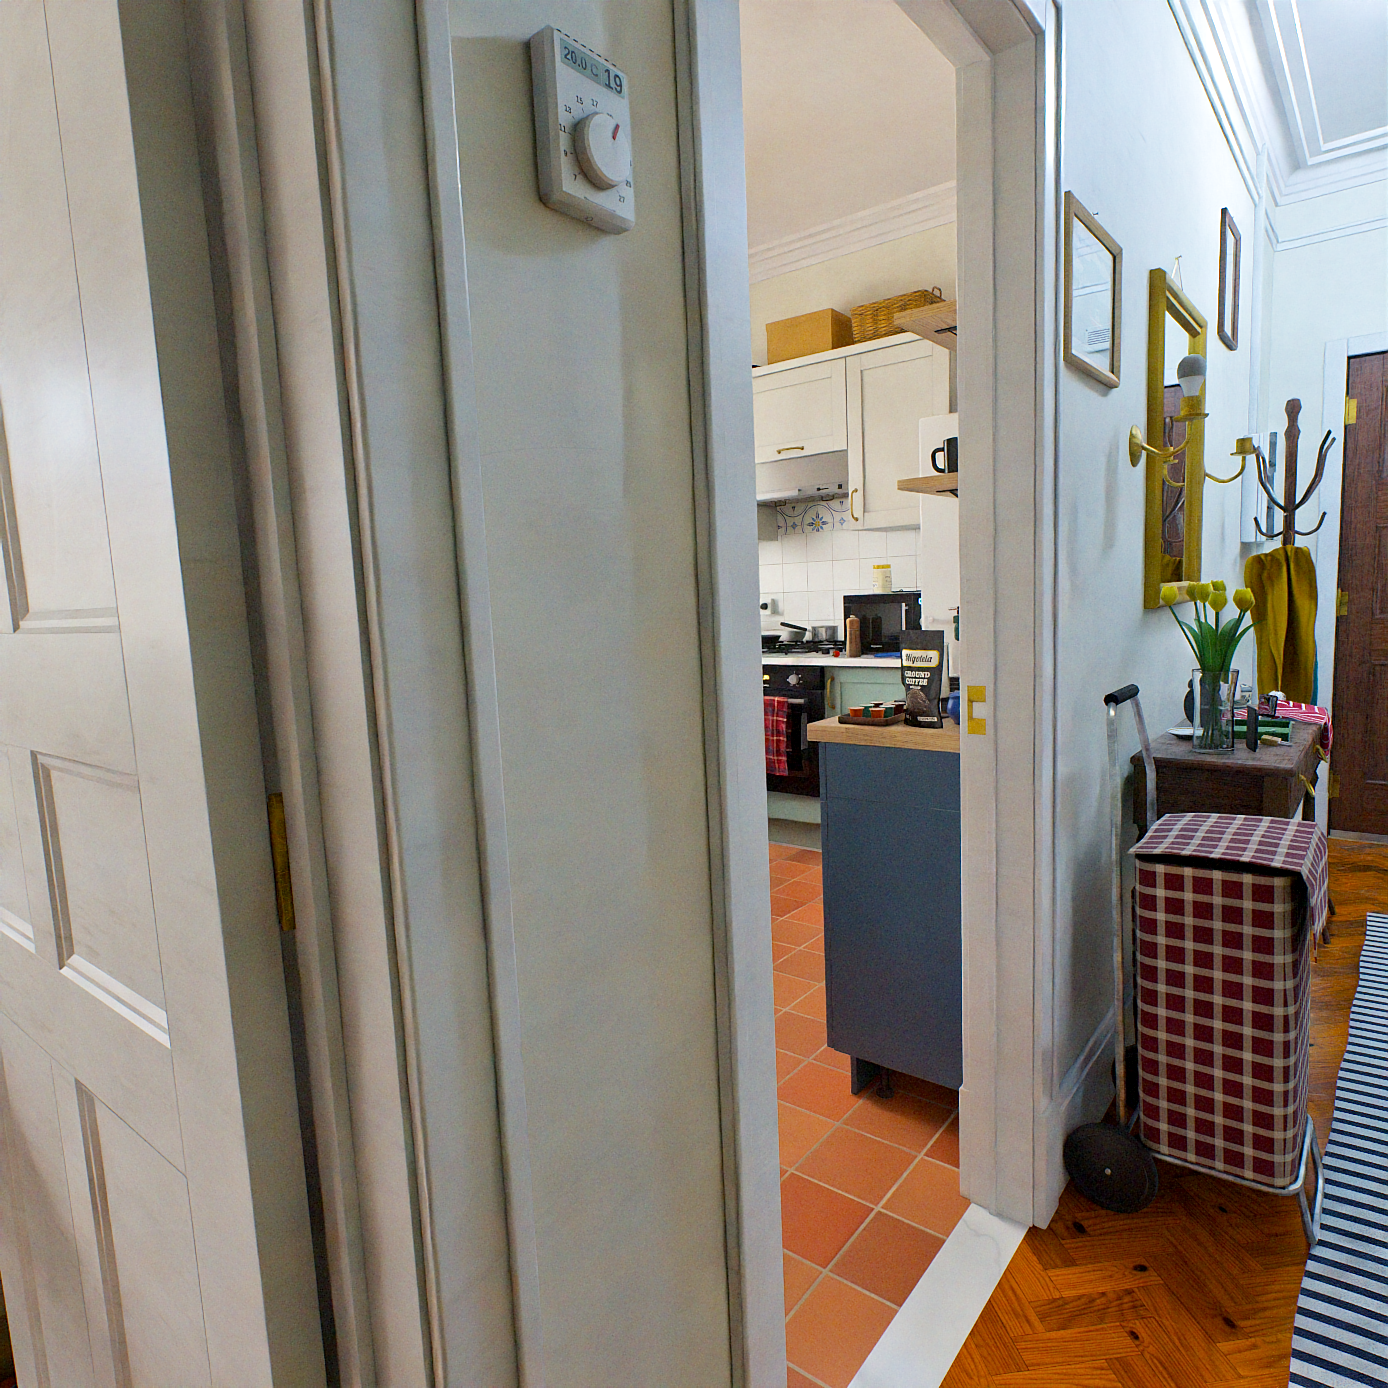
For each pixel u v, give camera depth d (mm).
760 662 854
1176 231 2297
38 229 687
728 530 805
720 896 824
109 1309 906
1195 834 1683
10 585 818
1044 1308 1481
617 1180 747
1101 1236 1637
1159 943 1613
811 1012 2549
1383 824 3840
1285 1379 1332
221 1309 698
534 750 656
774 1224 916
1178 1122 1627
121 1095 790
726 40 774
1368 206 3621
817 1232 1678
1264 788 1897
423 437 553
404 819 553
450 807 580
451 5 574
